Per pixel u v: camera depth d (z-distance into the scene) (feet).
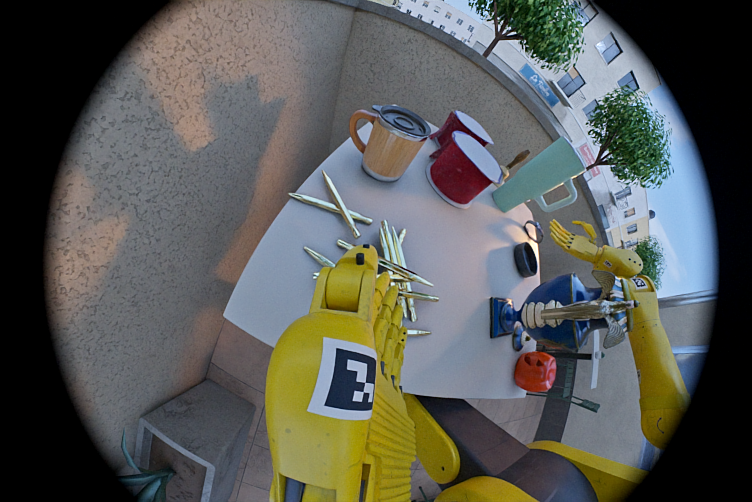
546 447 0.306
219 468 0.648
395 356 0.443
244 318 0.532
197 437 0.728
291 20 0.495
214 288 1.735
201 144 0.736
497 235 1.188
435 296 0.771
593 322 0.370
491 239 1.138
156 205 0.589
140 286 0.591
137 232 0.491
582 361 3.922
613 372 2.420
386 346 0.412
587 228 0.888
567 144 0.566
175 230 0.855
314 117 2.032
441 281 0.873
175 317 1.054
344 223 0.778
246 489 1.136
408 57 1.281
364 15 0.813
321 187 0.786
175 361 1.056
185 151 0.634
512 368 0.926
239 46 0.414
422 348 0.746
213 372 1.836
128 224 0.406
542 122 1.253
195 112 0.522
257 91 0.876
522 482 0.189
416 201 0.961
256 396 2.025
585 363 3.745
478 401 3.396
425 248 0.891
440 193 1.051
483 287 0.978
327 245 0.726
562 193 1.936
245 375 2.074
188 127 0.545
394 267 0.681
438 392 0.709
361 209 0.826
